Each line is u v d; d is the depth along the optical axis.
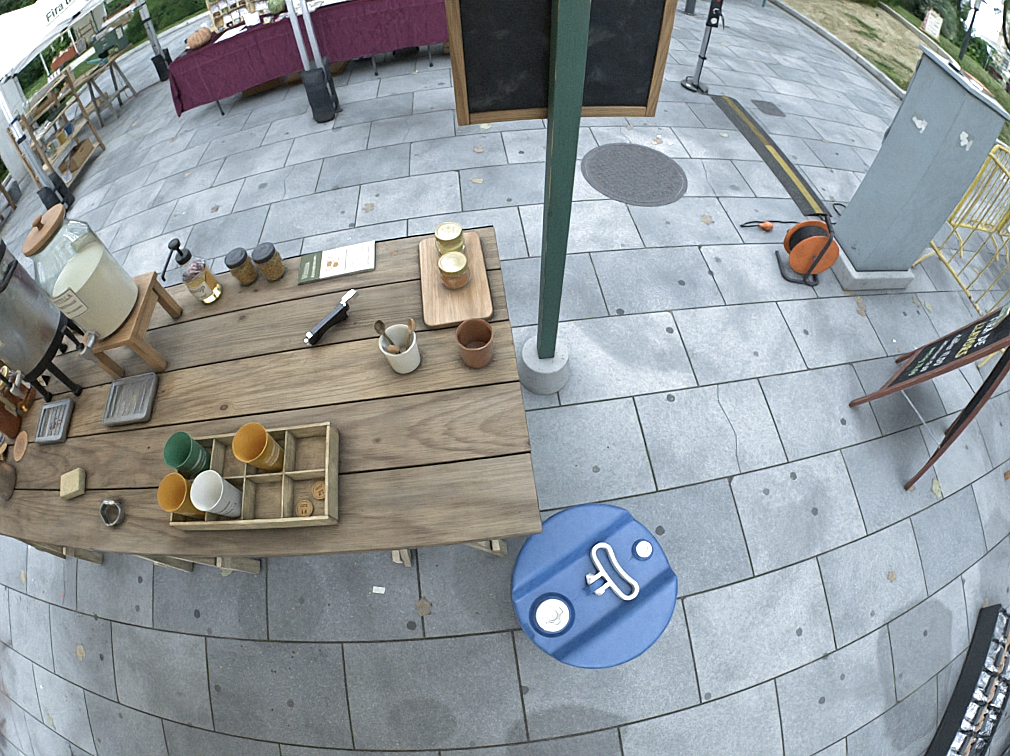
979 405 1.069
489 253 1.061
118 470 0.793
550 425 1.733
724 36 3.958
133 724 1.055
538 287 2.057
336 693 1.254
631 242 2.199
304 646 1.328
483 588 1.446
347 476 0.803
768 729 1.144
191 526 0.709
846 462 1.618
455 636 1.368
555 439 1.705
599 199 2.360
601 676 1.293
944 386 1.779
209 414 0.864
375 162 2.582
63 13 1.169
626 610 0.835
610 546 0.923
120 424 0.840
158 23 6.171
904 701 1.079
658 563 0.902
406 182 2.463
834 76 3.733
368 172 2.532
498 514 0.770
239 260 0.964
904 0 7.091
